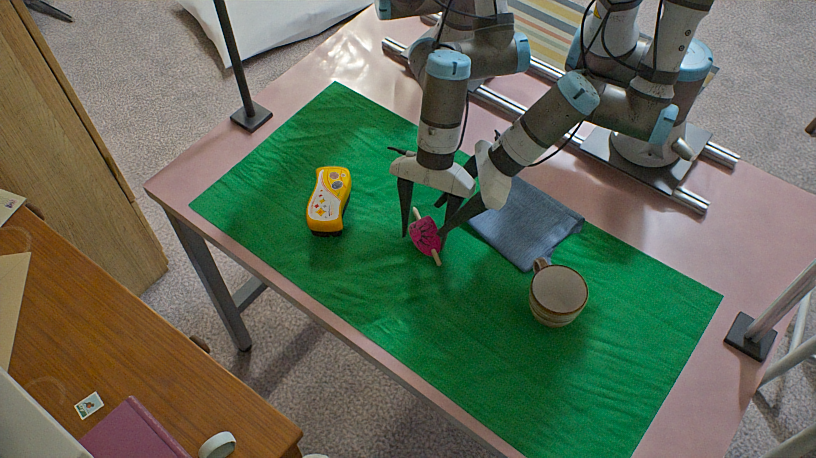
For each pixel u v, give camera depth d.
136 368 0.861
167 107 2.279
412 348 0.991
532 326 1.011
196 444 0.804
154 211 2.023
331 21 2.466
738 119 2.231
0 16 1.144
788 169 2.105
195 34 2.500
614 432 0.917
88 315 0.905
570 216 1.111
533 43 2.454
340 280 1.059
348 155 1.211
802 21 2.524
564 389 0.952
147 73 2.378
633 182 1.172
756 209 1.137
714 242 1.099
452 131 0.946
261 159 1.206
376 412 1.660
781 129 2.204
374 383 1.703
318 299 1.040
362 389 1.694
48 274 0.943
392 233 1.110
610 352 0.985
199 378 0.852
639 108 0.924
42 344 0.881
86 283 0.934
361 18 1.438
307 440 1.620
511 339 0.998
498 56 0.984
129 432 0.795
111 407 0.831
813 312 1.813
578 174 1.184
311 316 1.050
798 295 0.866
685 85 1.023
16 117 1.266
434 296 1.041
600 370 0.969
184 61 2.413
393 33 1.409
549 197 1.142
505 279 1.057
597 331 1.005
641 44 1.048
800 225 1.117
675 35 0.873
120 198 1.600
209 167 1.198
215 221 1.127
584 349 0.988
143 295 1.855
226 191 1.164
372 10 1.454
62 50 2.452
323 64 1.354
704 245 1.095
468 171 1.036
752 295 1.041
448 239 1.101
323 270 1.070
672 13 0.865
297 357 1.746
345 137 1.236
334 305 1.033
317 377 1.714
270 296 1.851
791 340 1.766
